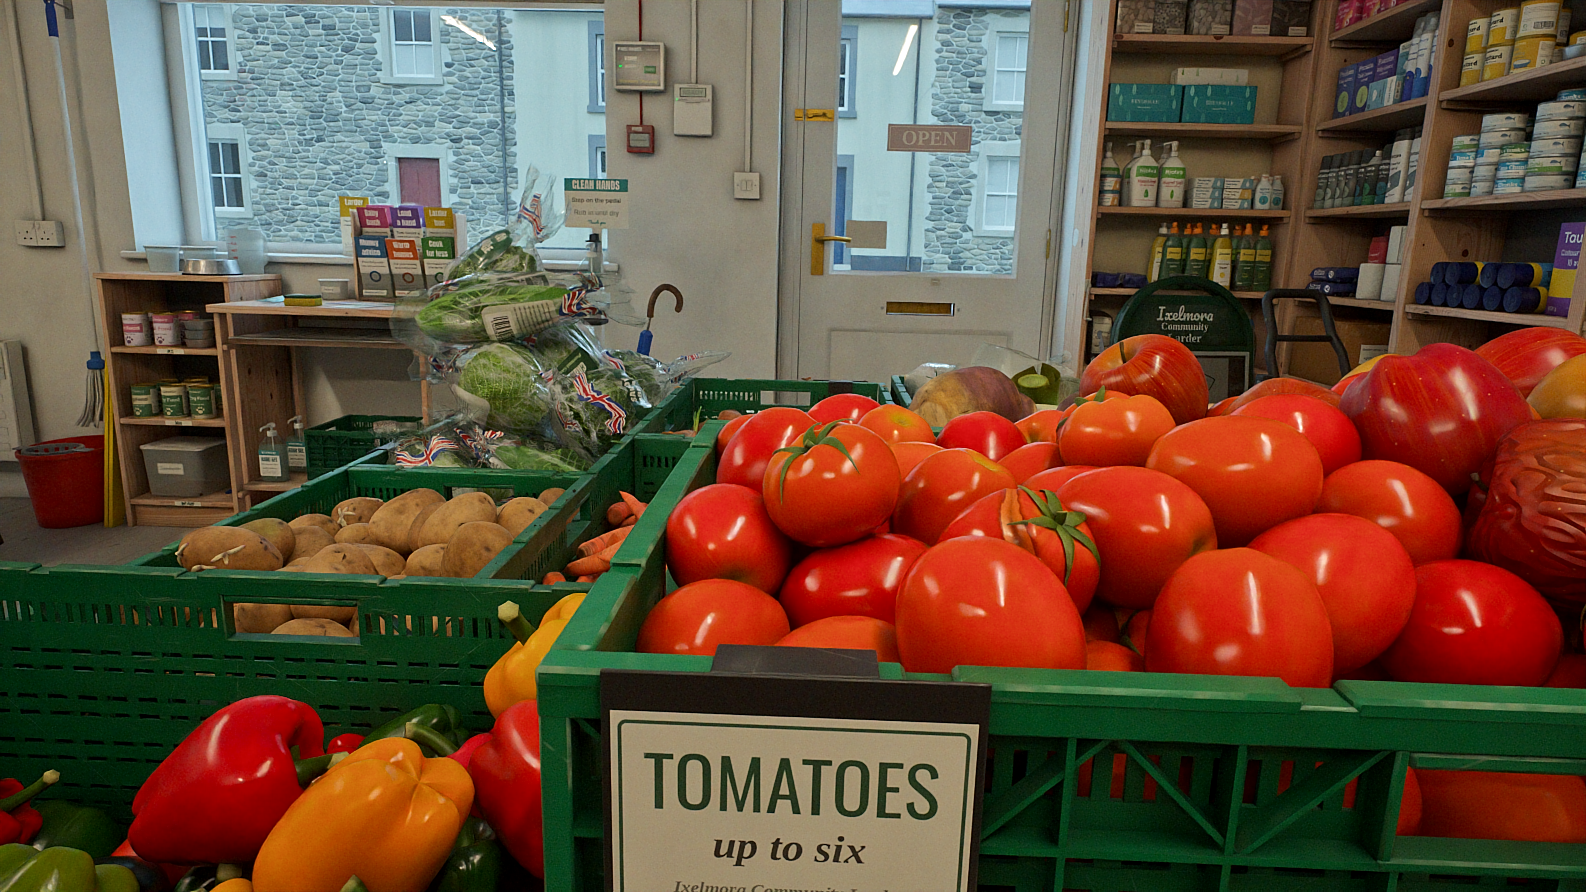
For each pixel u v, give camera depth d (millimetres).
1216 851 276
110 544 3031
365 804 423
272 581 680
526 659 578
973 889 273
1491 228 2375
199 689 701
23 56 3214
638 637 349
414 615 682
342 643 690
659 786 269
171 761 491
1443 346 419
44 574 686
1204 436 365
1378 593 315
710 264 3279
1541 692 268
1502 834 285
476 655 687
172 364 3382
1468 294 2200
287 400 3379
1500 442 372
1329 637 289
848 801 268
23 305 3397
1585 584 336
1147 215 3139
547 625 592
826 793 268
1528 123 2190
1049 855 275
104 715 709
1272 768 278
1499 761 263
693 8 3097
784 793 268
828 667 267
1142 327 2967
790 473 377
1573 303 1874
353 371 3405
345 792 425
